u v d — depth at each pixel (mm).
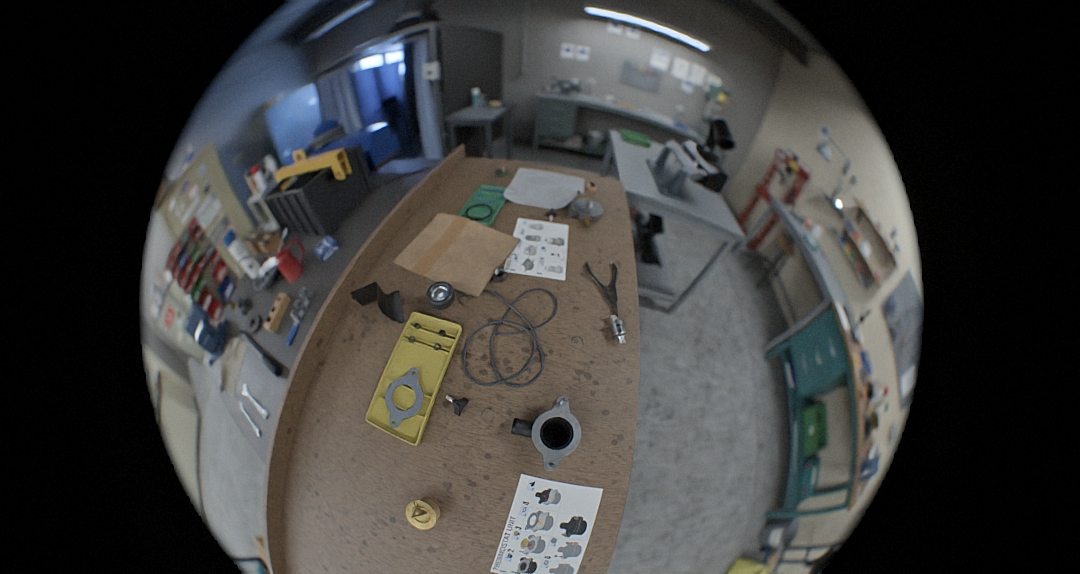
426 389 405
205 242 454
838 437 534
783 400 1220
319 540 181
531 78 2392
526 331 479
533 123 3031
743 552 556
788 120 1113
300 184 625
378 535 238
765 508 732
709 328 1579
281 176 507
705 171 811
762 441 1060
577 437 342
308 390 365
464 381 425
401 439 340
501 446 367
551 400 417
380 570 189
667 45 1435
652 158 1239
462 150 869
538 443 335
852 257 668
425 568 217
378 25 1298
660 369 1390
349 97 1267
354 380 398
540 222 675
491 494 320
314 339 386
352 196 664
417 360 434
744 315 1679
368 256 534
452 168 844
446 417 386
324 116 1429
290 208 506
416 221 659
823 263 940
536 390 426
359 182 673
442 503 300
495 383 419
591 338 489
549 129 2512
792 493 608
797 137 1084
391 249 593
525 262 587
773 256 1967
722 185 789
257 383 332
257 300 464
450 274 549
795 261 1570
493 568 237
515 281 554
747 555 520
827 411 797
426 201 718
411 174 832
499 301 523
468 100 1882
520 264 582
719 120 658
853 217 579
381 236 566
